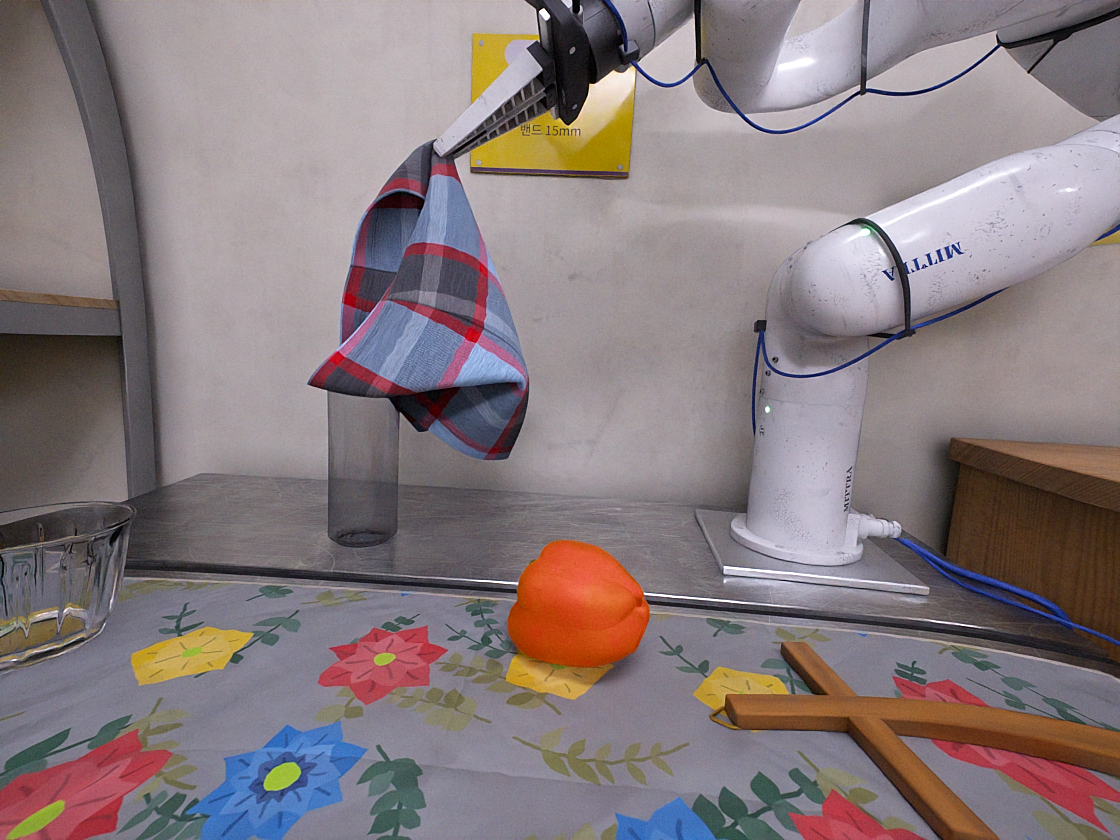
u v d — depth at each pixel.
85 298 0.705
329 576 0.512
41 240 0.799
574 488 0.799
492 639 0.408
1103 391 0.733
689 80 0.710
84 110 0.748
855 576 0.533
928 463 0.759
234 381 0.811
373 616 0.434
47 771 0.302
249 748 0.303
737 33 0.495
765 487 0.584
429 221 0.519
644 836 0.260
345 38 0.732
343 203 0.763
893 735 0.322
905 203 0.460
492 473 0.804
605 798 0.278
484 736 0.314
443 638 0.408
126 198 0.751
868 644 0.430
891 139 0.705
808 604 0.490
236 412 0.818
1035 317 0.724
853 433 0.556
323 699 0.340
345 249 0.772
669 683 0.368
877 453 0.761
